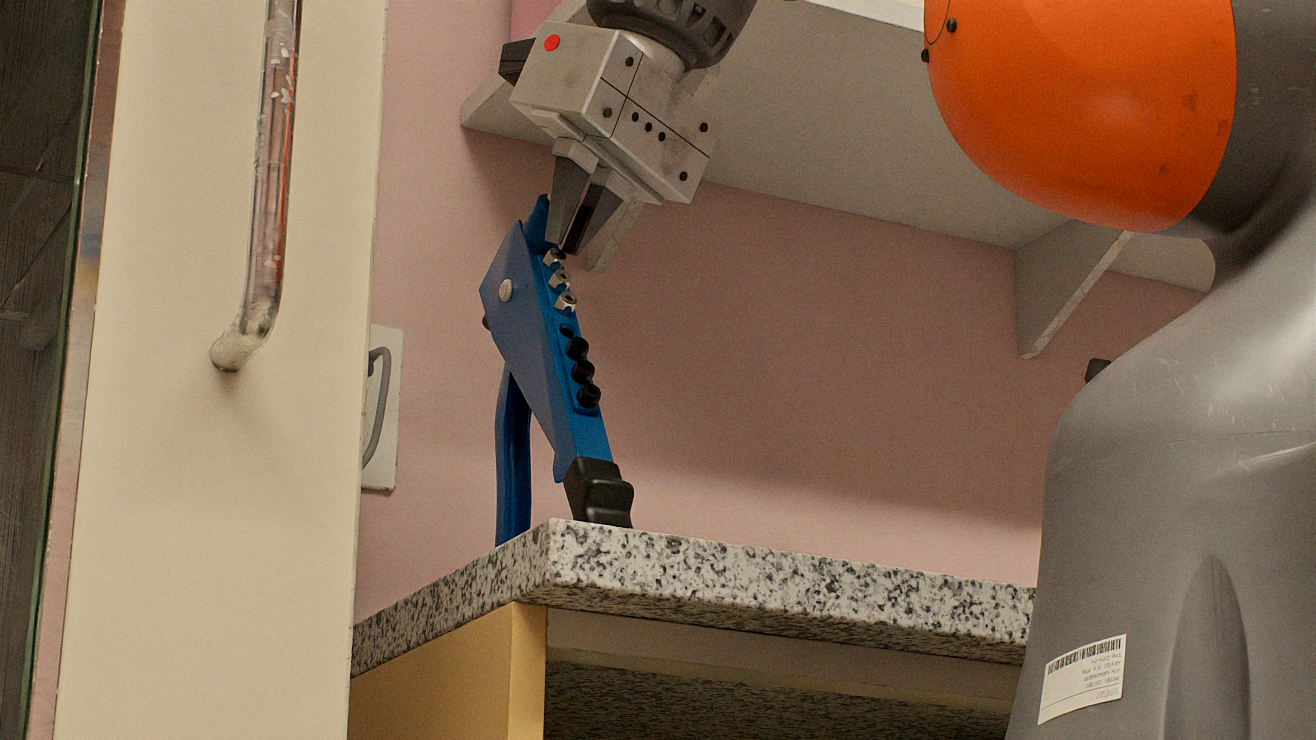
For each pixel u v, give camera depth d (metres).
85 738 0.871
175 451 0.919
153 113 0.956
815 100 1.709
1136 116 0.884
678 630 1.089
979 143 0.928
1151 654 0.800
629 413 1.765
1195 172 0.901
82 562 0.889
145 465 0.912
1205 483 0.819
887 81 1.677
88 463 0.901
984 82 0.905
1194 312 0.883
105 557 0.894
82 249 0.922
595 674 1.220
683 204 1.843
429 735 1.121
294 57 0.935
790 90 1.693
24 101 1.561
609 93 1.336
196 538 0.913
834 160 1.815
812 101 1.711
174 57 0.967
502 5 1.814
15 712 1.403
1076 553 0.853
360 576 1.623
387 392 1.561
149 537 0.904
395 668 1.180
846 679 1.126
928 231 1.955
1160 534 0.822
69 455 0.896
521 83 1.358
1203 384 0.837
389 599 1.629
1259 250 0.909
